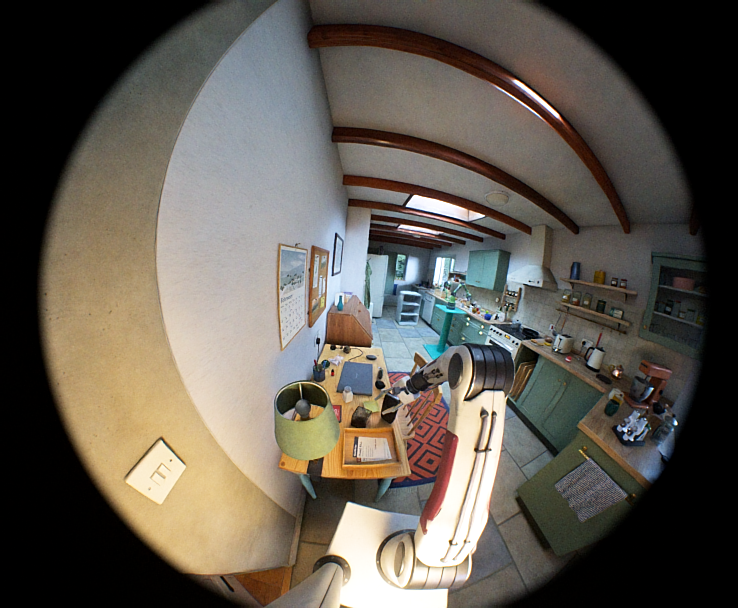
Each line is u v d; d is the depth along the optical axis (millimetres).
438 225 2859
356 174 1400
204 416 175
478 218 1969
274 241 466
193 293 189
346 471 430
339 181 1294
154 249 103
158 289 118
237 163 218
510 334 1654
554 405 841
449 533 70
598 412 293
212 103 87
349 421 691
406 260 6097
